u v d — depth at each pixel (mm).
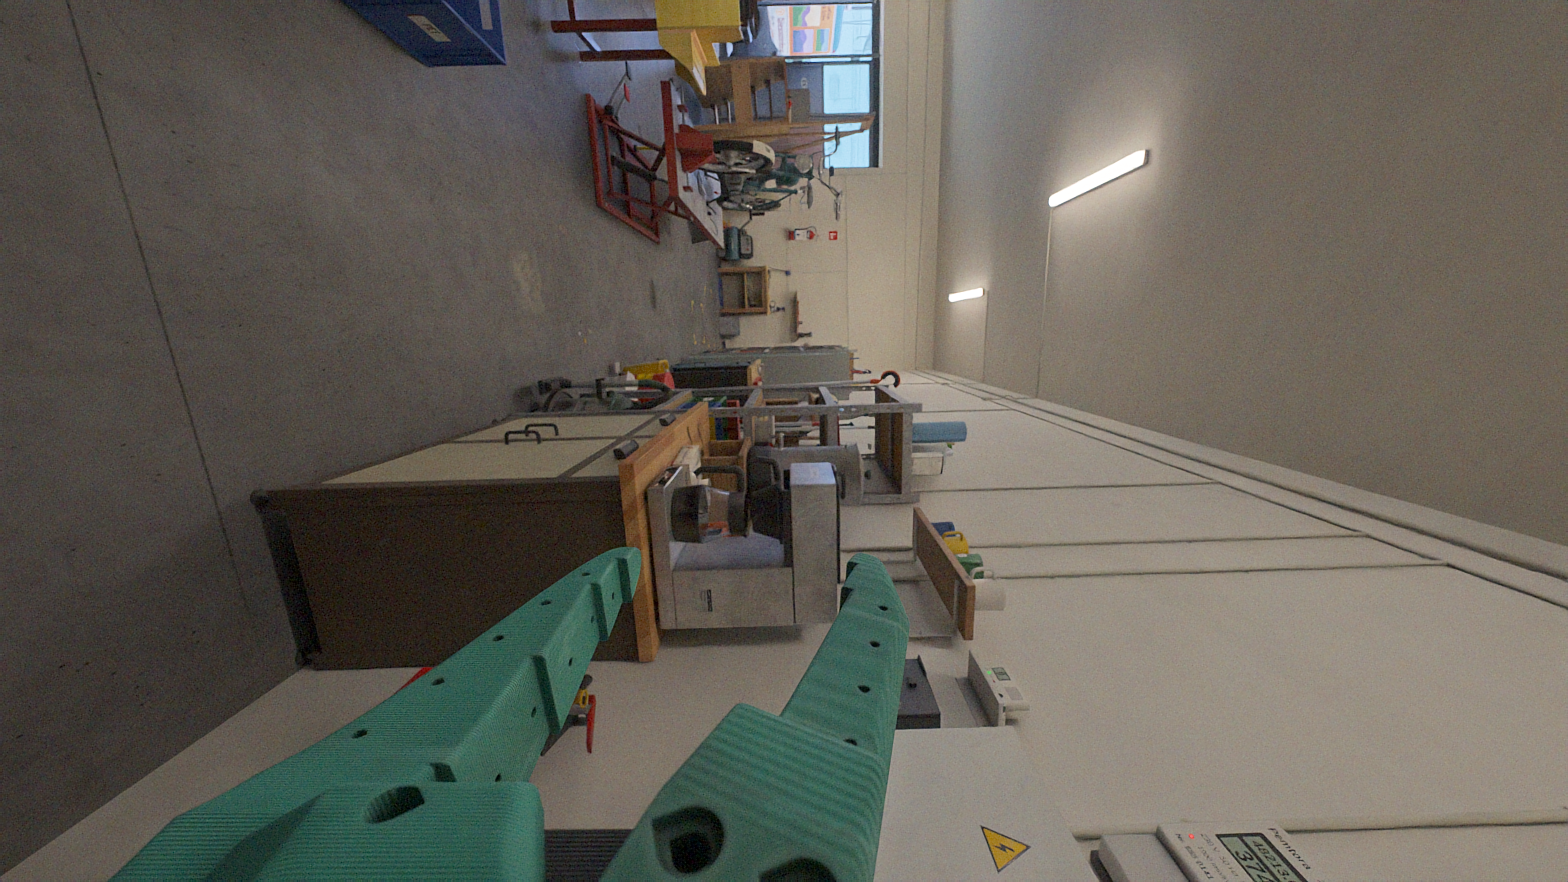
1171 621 1338
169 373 991
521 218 2309
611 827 818
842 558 1755
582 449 1448
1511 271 1815
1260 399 2806
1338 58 2362
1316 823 779
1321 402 2482
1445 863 732
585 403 2354
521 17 2359
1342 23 2341
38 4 830
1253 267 2826
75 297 864
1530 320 1772
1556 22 1693
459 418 1844
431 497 1132
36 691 807
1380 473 2240
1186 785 865
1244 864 670
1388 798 833
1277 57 2655
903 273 8997
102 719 882
